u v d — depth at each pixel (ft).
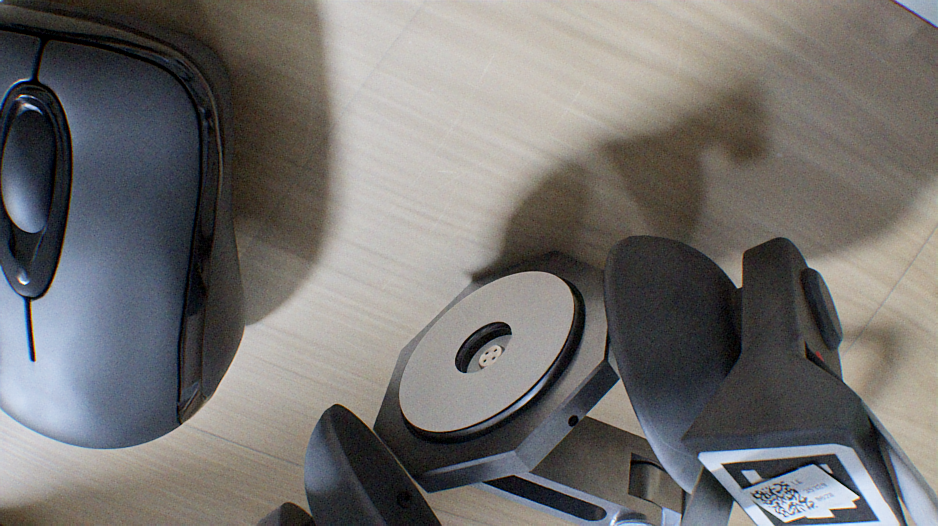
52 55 0.333
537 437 0.360
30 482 0.866
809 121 0.373
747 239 0.435
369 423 0.628
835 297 0.455
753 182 0.406
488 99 0.397
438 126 0.413
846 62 0.345
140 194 0.365
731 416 0.261
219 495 0.776
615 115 0.391
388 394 0.455
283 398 0.622
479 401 0.389
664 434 0.325
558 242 0.459
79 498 0.865
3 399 0.432
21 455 0.813
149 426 0.452
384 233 0.475
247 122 0.429
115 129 0.350
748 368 0.278
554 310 0.407
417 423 0.406
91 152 0.353
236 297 0.454
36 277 0.375
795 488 0.258
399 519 0.471
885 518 0.248
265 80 0.407
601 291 0.406
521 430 0.365
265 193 0.466
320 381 0.597
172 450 0.723
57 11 0.343
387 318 0.531
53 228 0.364
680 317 0.332
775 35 0.343
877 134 0.369
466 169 0.431
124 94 0.344
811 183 0.399
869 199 0.399
